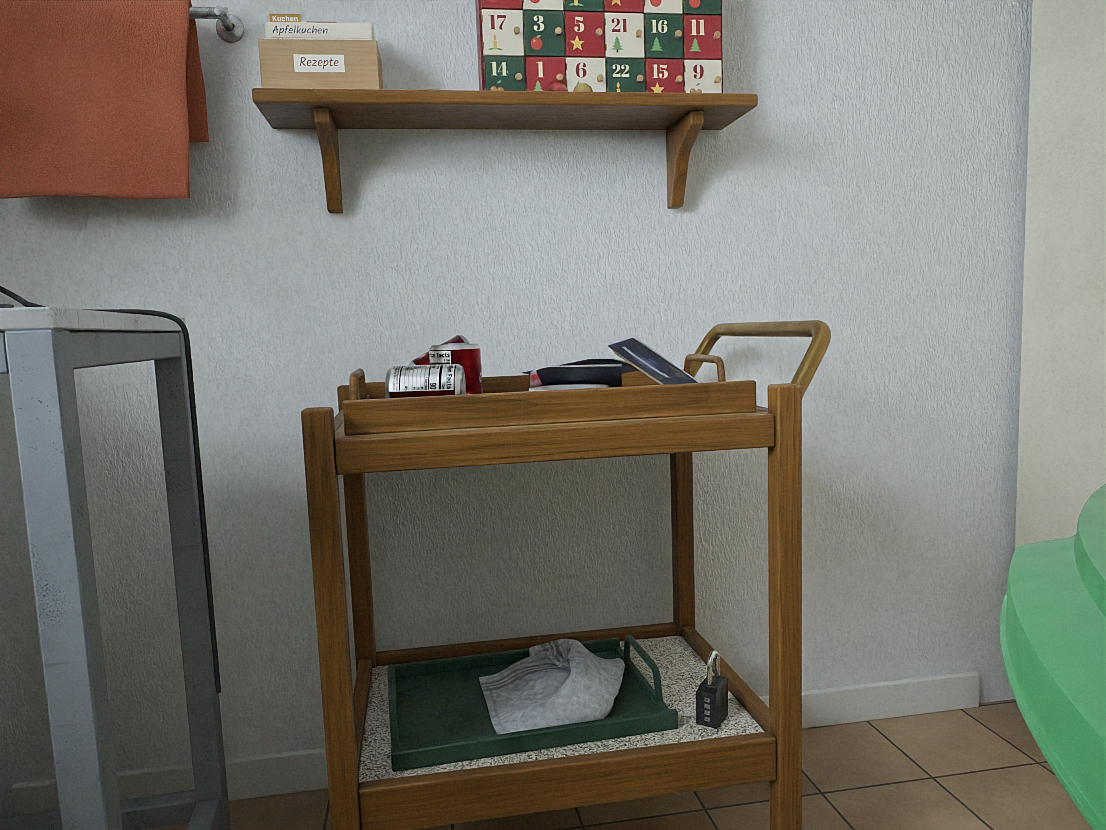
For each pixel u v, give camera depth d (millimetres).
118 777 1294
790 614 973
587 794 961
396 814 924
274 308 1268
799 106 1374
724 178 1366
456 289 1312
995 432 1506
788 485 954
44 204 1198
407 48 1258
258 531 1302
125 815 965
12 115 1105
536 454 905
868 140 1401
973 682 1542
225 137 1229
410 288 1299
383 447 875
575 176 1324
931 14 1395
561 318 1346
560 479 1376
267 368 1276
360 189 1270
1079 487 1357
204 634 961
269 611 1319
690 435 933
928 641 1532
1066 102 1339
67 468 572
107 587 1272
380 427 905
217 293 1252
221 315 1256
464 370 1008
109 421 1246
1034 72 1404
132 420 1251
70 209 1204
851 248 1418
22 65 1100
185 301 1245
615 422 927
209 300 1251
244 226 1247
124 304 1231
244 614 1313
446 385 936
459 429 919
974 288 1466
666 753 972
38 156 1114
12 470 1231
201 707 969
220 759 988
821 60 1372
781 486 952
